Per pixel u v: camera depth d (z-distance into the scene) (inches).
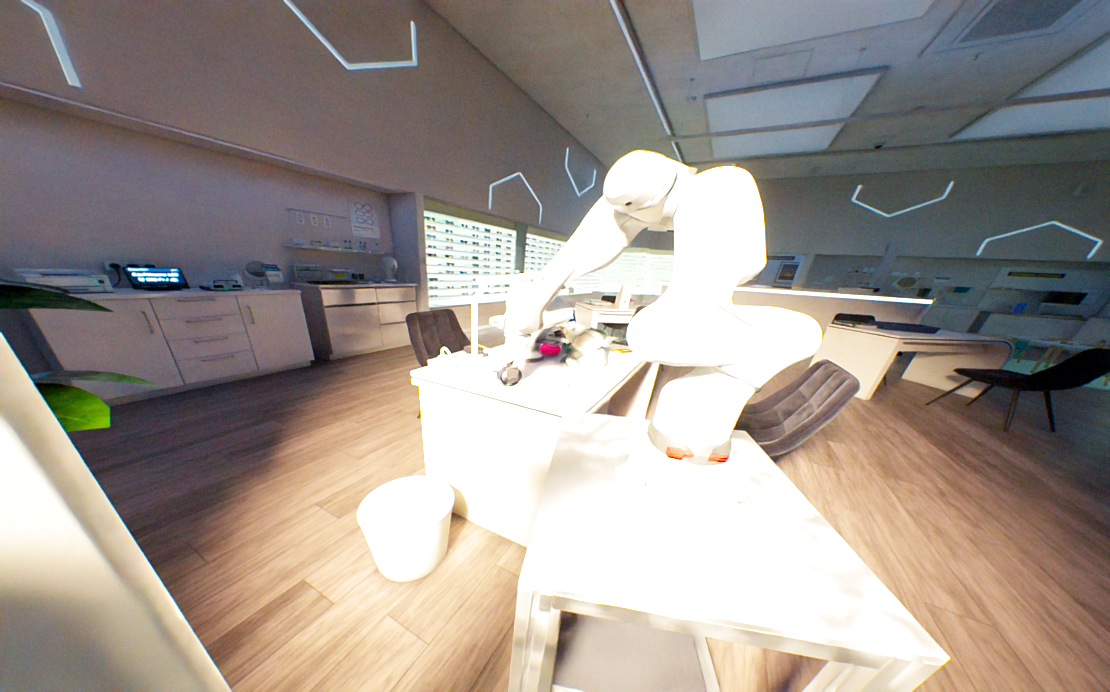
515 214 188.47
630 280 353.43
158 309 77.23
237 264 100.54
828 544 17.31
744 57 130.40
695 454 17.69
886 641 12.72
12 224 68.02
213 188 91.53
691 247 17.05
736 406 17.33
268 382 96.27
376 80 106.27
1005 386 95.05
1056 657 34.97
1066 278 236.07
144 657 4.67
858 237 268.69
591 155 247.65
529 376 43.49
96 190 75.49
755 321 15.79
